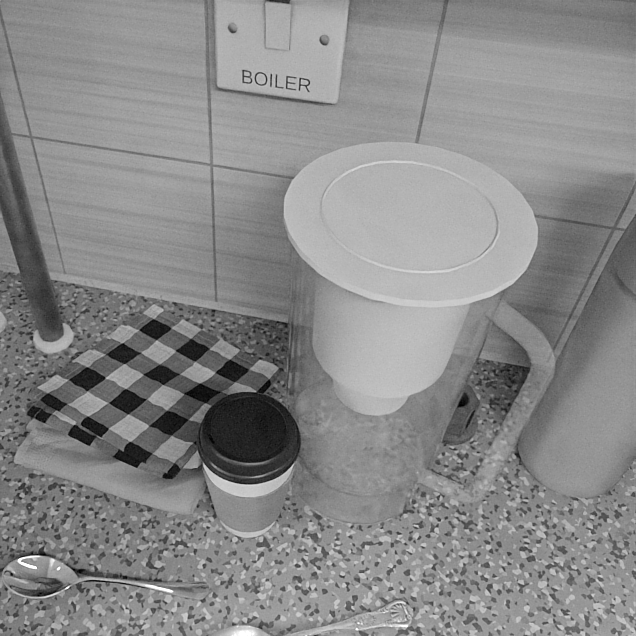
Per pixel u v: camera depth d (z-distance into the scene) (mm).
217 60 474
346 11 433
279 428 445
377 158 402
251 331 642
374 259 346
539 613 480
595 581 496
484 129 476
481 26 429
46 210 623
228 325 647
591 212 503
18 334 634
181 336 632
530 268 551
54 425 543
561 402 490
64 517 519
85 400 560
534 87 448
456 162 401
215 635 456
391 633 469
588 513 530
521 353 619
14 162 492
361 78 470
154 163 559
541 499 537
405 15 434
